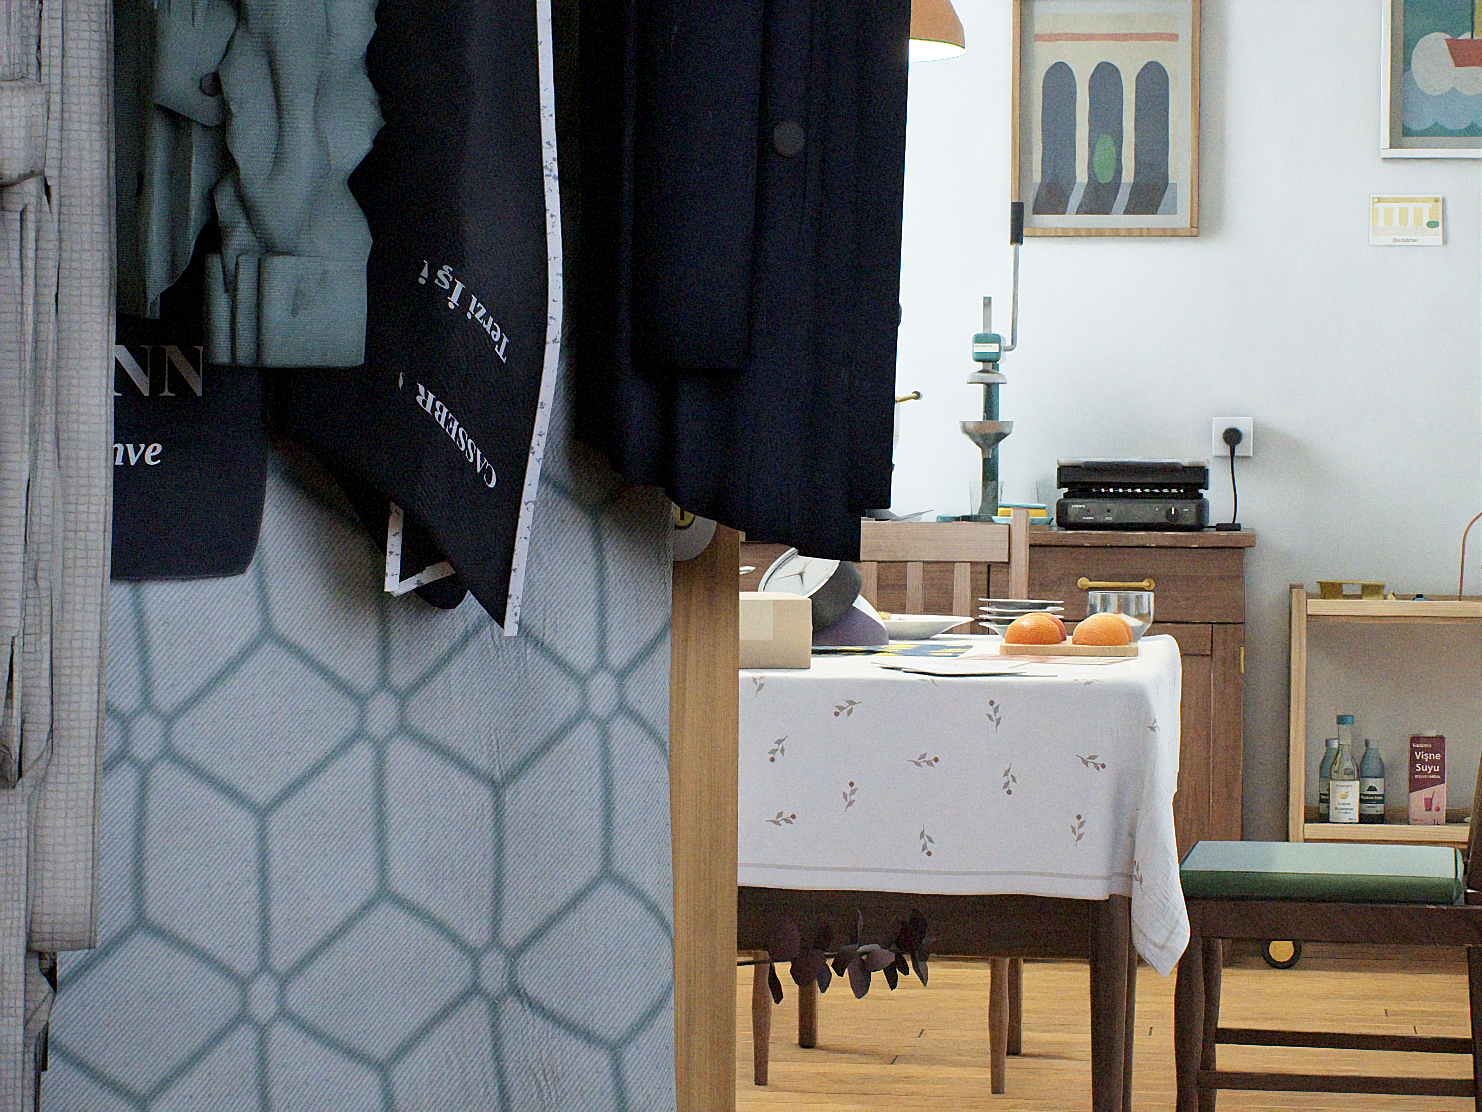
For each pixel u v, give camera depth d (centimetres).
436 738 231.2
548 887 229.5
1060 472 750.5
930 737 438.9
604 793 229.6
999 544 636.5
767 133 214.6
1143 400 785.9
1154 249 784.8
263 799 227.6
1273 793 784.4
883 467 223.3
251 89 200.9
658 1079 230.7
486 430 212.0
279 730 228.1
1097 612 529.4
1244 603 740.3
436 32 206.3
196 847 225.6
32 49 203.7
